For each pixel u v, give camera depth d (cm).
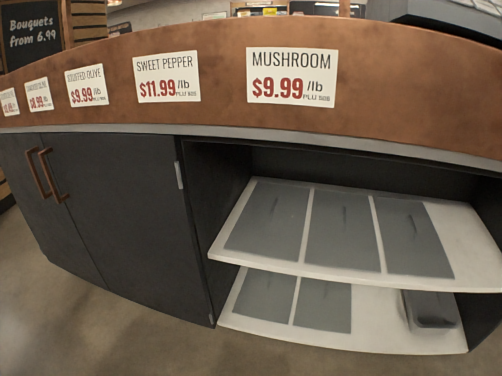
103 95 37.1
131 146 42.0
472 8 20.2
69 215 60.9
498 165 26.1
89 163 47.5
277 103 31.1
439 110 25.5
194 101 33.8
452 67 22.5
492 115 23.1
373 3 42.0
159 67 32.4
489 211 58.6
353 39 24.7
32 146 51.5
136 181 45.9
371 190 79.5
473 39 27.5
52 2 133.1
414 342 58.4
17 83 41.5
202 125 36.1
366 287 78.5
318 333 65.5
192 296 61.6
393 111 27.5
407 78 25.0
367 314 69.3
